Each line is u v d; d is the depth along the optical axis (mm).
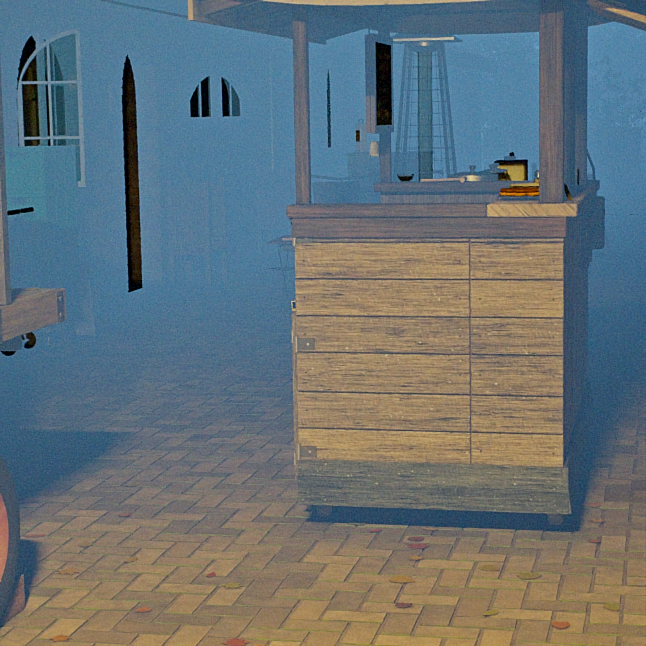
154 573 5587
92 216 13006
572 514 6297
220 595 5316
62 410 8723
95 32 13015
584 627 4931
